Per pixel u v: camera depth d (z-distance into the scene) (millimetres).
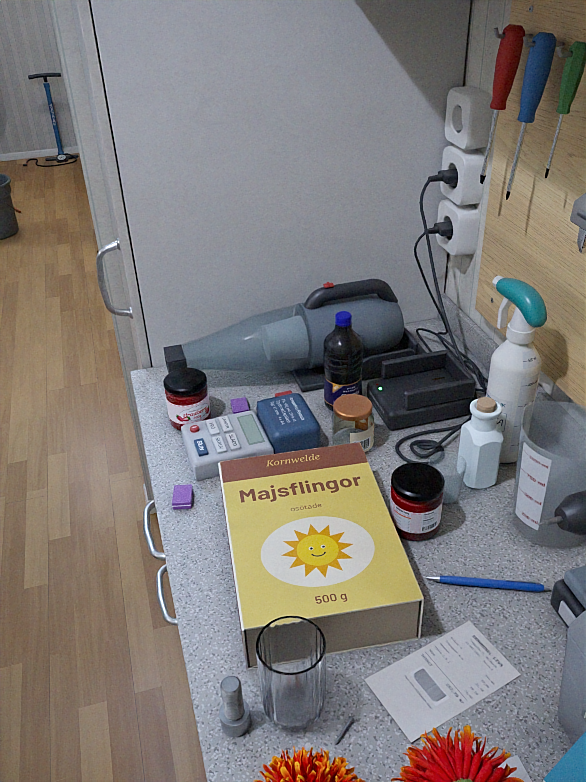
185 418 1108
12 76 5161
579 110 867
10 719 1714
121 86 1029
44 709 1732
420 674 765
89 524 2241
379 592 772
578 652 640
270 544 834
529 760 687
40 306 3461
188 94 1059
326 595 771
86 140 1638
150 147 1084
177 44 1020
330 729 718
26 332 3256
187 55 1031
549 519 691
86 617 1950
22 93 5236
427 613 829
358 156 1183
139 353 1295
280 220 1205
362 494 898
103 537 2193
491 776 603
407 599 763
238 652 795
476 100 1095
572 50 805
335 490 905
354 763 689
